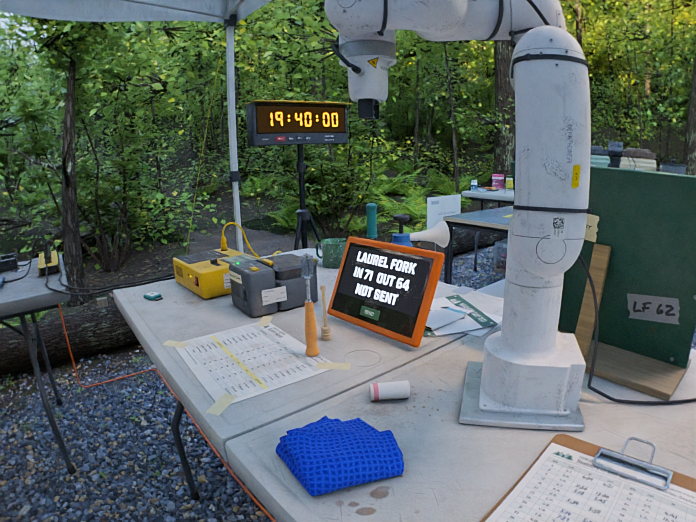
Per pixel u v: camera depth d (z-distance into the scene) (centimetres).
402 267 82.2
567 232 40.7
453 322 89.0
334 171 504.7
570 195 39.5
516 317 54.5
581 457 44.4
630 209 58.7
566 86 36.8
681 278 55.1
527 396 53.7
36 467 132.6
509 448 49.0
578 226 40.6
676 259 54.9
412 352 77.1
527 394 53.6
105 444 153.4
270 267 97.9
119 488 129.2
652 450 41.1
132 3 170.7
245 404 61.1
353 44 51.1
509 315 55.6
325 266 136.2
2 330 195.0
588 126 38.1
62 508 114.7
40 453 140.9
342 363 73.4
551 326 53.6
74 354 220.8
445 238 108.5
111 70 371.2
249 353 77.7
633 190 57.0
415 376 68.5
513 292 54.4
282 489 43.8
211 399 62.2
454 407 59.1
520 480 42.7
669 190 52.0
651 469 39.3
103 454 146.5
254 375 69.6
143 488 131.3
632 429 48.6
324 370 71.2
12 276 136.3
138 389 199.0
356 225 607.7
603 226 63.9
